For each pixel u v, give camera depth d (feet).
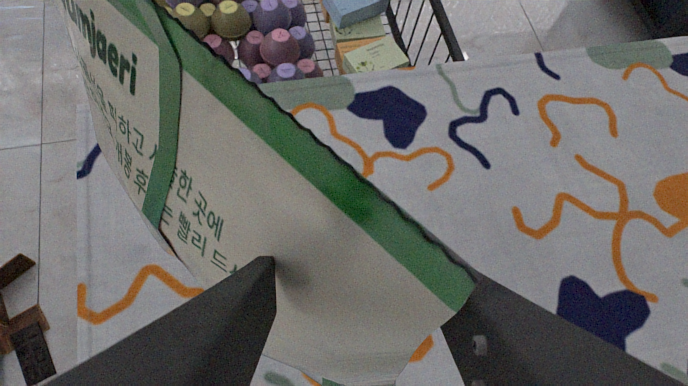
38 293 3.760
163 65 0.341
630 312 1.274
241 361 0.233
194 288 1.178
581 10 5.736
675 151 1.512
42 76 4.572
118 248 1.199
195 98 0.332
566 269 1.305
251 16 2.554
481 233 1.323
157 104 0.370
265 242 0.336
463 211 1.345
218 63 0.267
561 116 1.521
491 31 5.438
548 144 1.471
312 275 0.323
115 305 1.142
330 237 0.294
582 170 1.445
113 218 1.229
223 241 0.368
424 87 1.511
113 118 0.429
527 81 1.566
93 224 1.217
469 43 5.327
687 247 1.374
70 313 3.724
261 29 2.483
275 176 0.303
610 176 1.446
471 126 1.468
